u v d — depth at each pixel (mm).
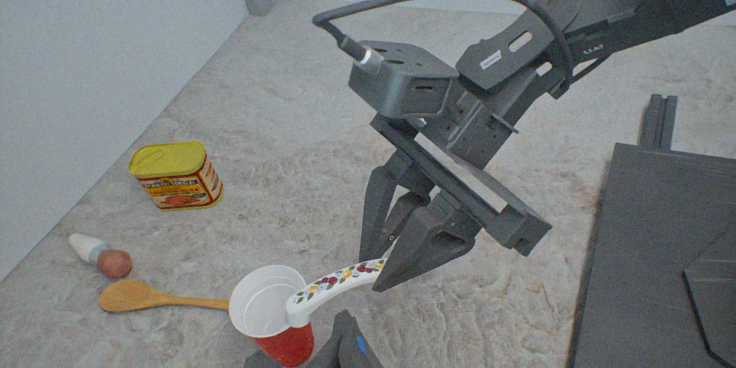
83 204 832
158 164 744
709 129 740
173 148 761
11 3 696
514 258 657
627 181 660
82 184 837
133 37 868
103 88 836
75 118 804
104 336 677
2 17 690
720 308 539
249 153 851
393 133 393
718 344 518
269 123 890
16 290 745
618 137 755
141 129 918
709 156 666
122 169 870
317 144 840
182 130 911
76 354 667
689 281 560
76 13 775
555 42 334
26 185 759
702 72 809
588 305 567
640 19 312
